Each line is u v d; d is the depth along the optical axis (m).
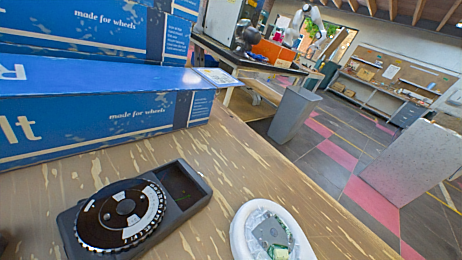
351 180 1.784
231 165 0.240
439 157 1.423
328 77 6.148
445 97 4.792
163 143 0.230
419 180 1.528
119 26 0.219
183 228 0.152
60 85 0.144
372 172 1.814
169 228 0.136
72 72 0.166
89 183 0.156
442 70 4.751
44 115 0.137
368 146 2.874
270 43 1.356
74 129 0.158
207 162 0.229
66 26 0.188
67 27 0.189
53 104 0.137
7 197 0.128
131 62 0.252
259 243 0.146
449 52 4.611
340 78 6.538
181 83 0.235
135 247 0.116
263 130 2.034
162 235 0.134
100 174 0.166
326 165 1.862
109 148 0.194
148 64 0.270
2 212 0.120
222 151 0.258
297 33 2.362
